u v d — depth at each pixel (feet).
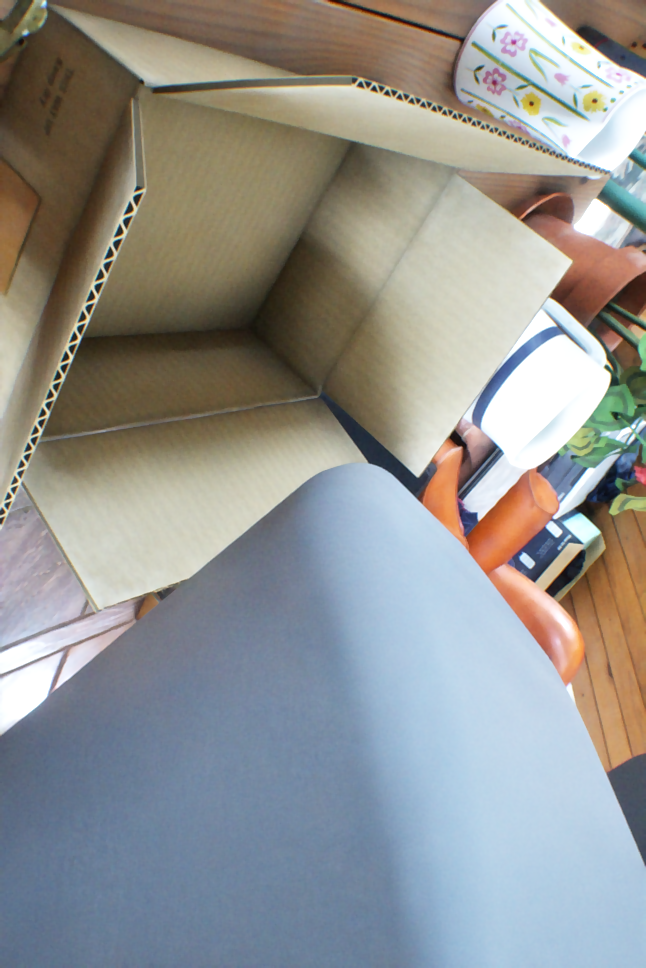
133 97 1.010
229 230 1.702
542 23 1.738
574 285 2.423
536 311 1.629
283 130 1.595
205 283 1.772
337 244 1.832
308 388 1.928
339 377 1.889
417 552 0.166
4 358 1.236
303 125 1.193
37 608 7.541
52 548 7.029
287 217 1.801
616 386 2.195
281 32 1.428
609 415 2.250
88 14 1.134
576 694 10.528
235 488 1.560
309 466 1.738
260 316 1.984
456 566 0.208
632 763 0.331
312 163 1.726
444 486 7.552
